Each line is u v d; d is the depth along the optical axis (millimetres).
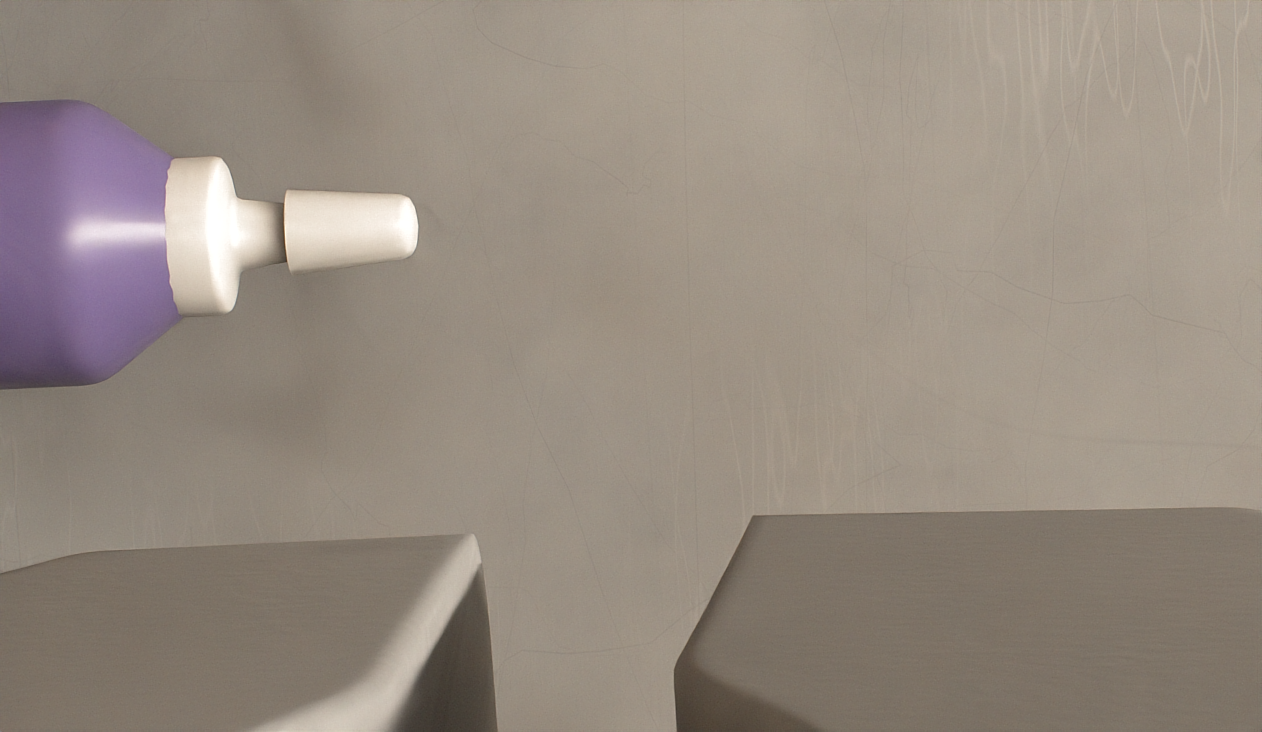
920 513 97
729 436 803
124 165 673
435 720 85
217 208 675
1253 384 799
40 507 809
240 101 802
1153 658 74
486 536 807
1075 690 70
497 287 803
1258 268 797
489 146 801
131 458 808
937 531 93
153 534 809
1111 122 796
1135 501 801
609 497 805
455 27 800
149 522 809
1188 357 799
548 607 807
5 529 810
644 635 807
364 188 803
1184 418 800
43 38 803
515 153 801
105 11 802
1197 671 72
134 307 673
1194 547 89
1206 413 800
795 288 801
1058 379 800
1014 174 798
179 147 803
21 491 809
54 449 808
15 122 673
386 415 806
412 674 81
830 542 92
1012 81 796
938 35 796
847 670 74
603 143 800
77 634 83
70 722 72
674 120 799
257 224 681
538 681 808
